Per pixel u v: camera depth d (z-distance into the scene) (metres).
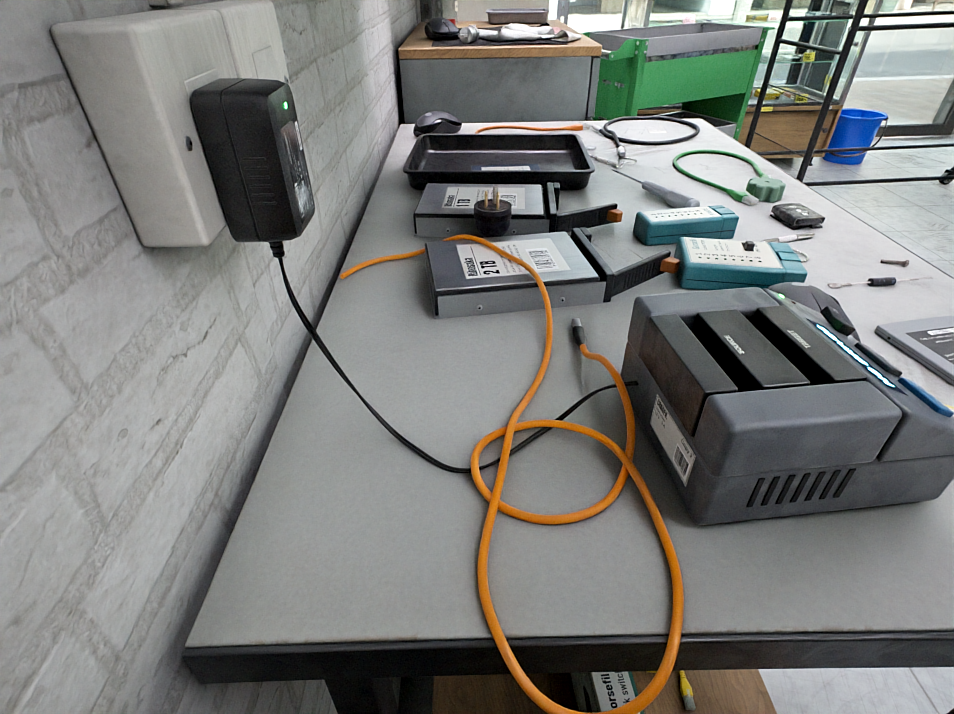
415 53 1.036
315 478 0.318
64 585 0.189
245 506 0.302
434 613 0.251
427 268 0.521
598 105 2.280
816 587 0.260
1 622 0.164
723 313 0.318
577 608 0.252
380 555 0.276
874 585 0.261
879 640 0.241
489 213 0.534
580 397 0.375
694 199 0.638
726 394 0.258
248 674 0.250
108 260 0.214
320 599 0.257
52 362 0.185
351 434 0.348
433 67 1.051
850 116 3.091
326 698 0.505
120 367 0.220
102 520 0.208
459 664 0.249
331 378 0.396
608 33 2.273
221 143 0.229
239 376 0.330
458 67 1.052
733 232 0.581
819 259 0.545
